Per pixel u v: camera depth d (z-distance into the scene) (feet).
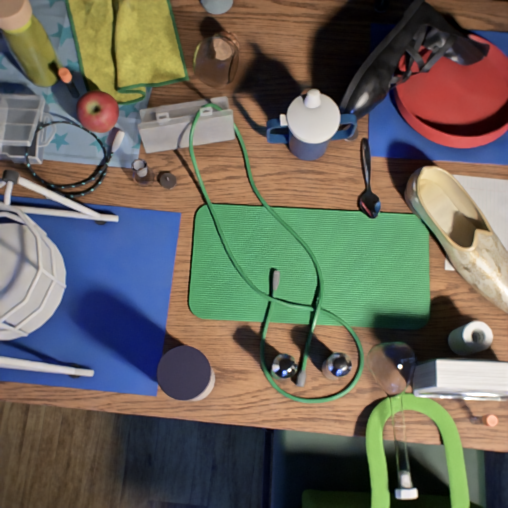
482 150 3.580
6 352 3.246
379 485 3.045
